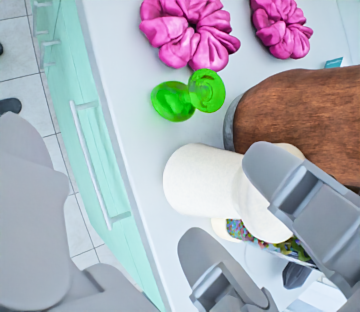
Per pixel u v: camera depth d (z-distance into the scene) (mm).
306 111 193
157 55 255
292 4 325
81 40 334
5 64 880
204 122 283
